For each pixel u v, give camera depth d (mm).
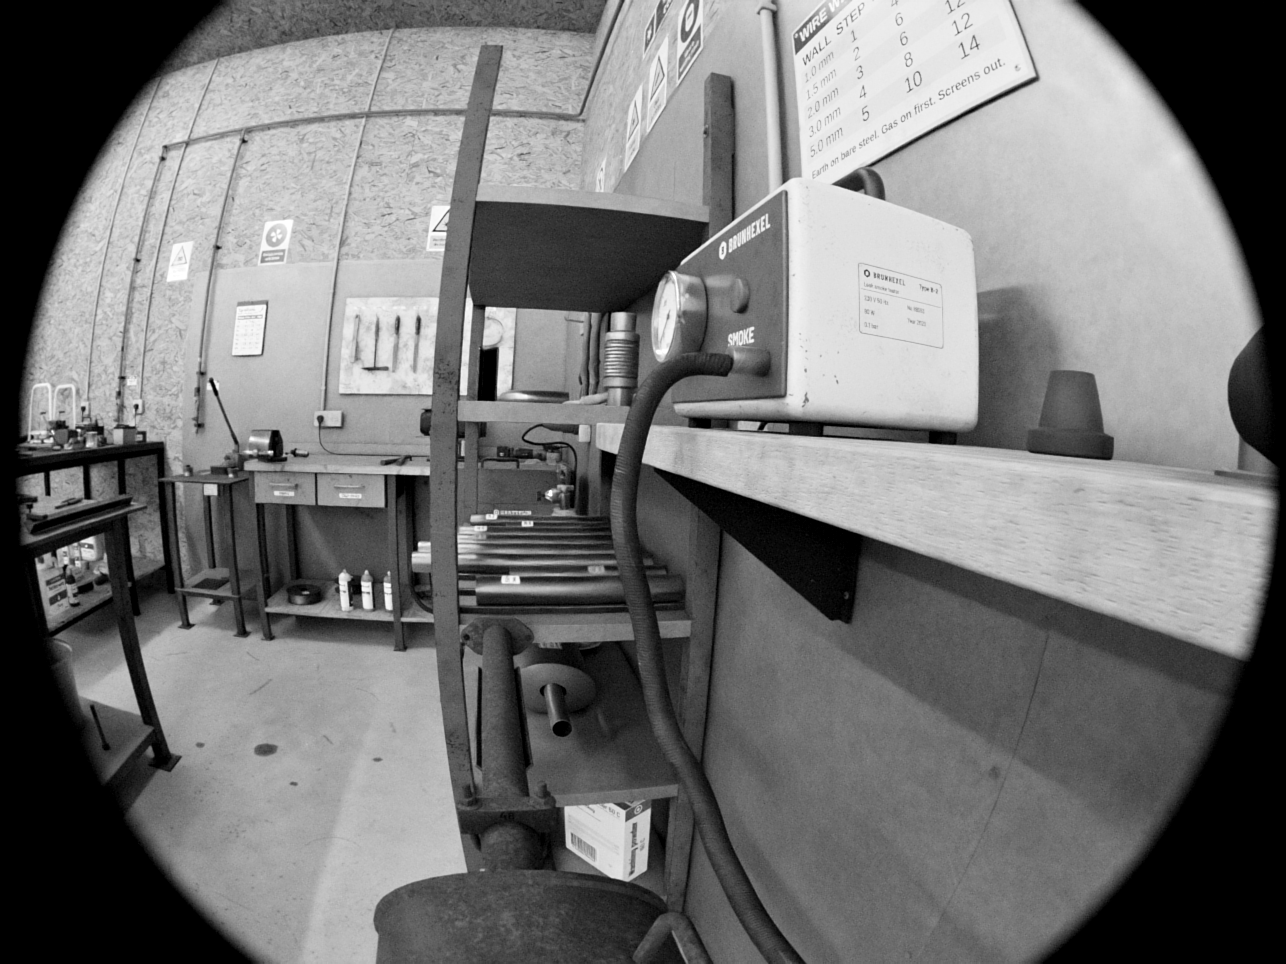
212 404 2647
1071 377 227
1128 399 258
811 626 650
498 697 579
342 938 771
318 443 2847
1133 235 235
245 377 2698
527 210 840
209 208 2485
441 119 2841
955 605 420
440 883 247
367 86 2675
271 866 919
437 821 1320
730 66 877
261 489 2261
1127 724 230
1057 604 313
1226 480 84
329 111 2632
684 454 307
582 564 1172
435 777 1543
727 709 877
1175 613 57
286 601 2461
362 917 863
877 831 467
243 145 2490
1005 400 373
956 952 302
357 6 2285
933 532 123
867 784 501
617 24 2157
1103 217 257
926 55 390
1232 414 86
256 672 1963
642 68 1591
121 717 1064
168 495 2127
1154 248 220
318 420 2782
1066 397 228
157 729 1127
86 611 1610
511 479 2168
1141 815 192
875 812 478
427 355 2966
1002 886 288
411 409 2989
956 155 393
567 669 1209
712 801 235
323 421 2818
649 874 1060
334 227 2756
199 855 826
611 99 2159
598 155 2413
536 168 3028
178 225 2426
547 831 371
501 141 2954
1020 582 95
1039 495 92
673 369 299
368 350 2875
